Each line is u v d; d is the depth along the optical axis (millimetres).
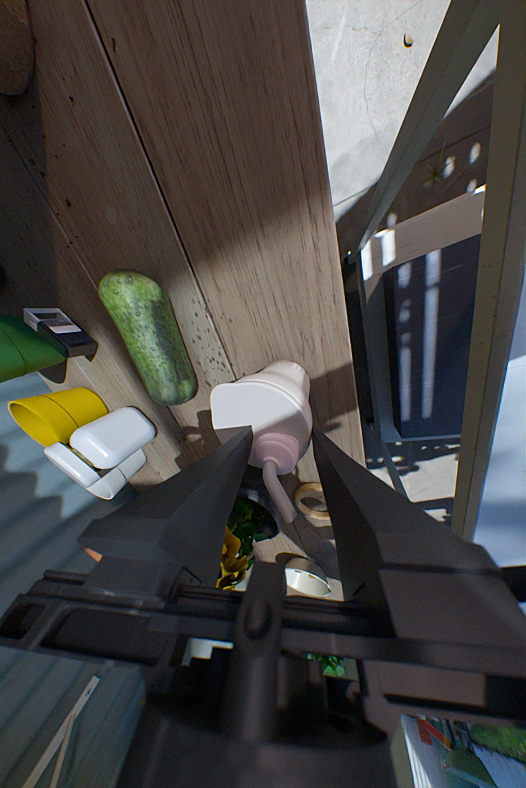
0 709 256
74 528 359
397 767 725
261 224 144
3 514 282
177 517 56
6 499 292
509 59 94
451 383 572
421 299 498
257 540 210
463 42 119
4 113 156
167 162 142
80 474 217
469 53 127
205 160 135
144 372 184
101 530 51
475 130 530
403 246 531
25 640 50
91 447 223
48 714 290
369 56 521
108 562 58
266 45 105
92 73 130
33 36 129
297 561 368
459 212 473
